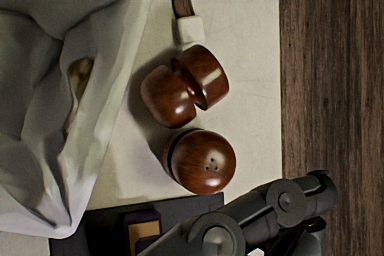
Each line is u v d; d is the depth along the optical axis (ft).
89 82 0.816
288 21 4.747
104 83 0.800
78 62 0.973
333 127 4.979
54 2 0.957
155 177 1.311
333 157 5.000
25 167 0.908
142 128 1.292
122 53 0.798
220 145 1.153
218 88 1.189
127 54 0.799
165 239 0.534
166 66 1.187
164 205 1.314
